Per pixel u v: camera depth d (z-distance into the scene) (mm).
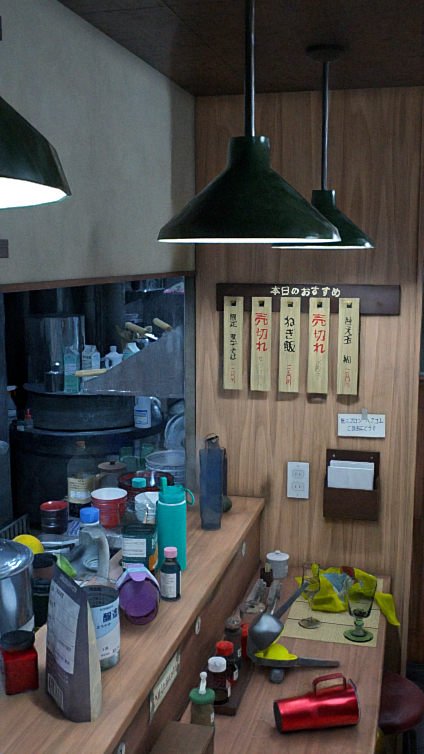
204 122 2473
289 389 2492
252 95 1069
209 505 2444
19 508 5343
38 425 5085
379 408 2465
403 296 2397
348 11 1590
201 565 2030
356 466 2479
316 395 2510
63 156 1578
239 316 2507
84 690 1330
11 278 1395
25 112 1418
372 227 2390
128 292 7812
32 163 218
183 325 2610
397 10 1580
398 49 1885
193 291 2563
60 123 1558
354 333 2421
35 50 1443
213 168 2487
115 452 5073
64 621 1347
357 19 1645
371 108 2339
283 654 1920
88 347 5038
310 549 2591
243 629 2006
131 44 1846
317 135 2391
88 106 1686
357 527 2539
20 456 5224
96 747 1269
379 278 2407
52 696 1404
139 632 1666
